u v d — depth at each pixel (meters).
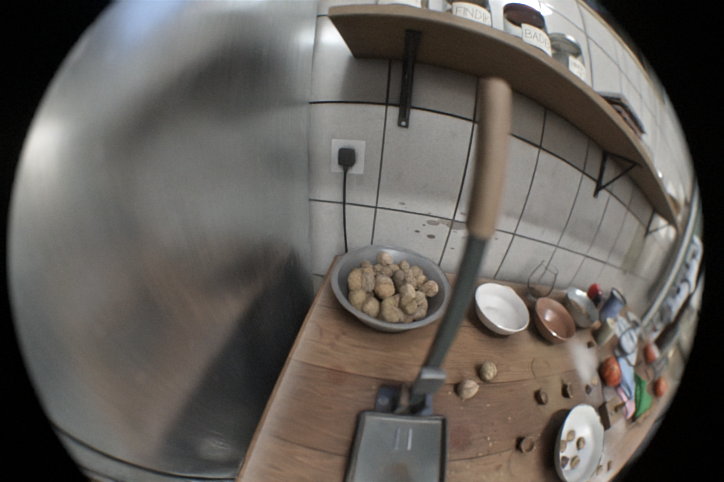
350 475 0.145
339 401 0.252
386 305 0.347
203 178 0.171
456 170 0.410
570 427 0.122
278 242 0.379
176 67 0.078
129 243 0.095
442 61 0.255
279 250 0.388
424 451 0.177
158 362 0.119
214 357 0.213
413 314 0.367
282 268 0.412
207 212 0.189
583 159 0.273
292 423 0.213
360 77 0.337
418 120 0.369
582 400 0.157
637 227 0.240
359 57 0.302
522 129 0.310
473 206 0.136
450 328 0.168
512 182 0.386
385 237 0.539
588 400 0.147
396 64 0.307
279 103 0.266
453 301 0.161
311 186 0.499
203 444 0.148
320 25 0.265
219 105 0.155
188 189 0.154
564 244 0.416
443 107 0.341
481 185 0.127
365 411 0.225
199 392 0.172
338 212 0.526
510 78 0.213
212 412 0.188
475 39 0.140
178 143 0.124
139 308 0.106
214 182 0.189
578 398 0.167
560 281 0.482
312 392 0.260
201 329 0.192
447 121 0.356
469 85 0.296
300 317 0.562
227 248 0.235
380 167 0.451
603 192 0.282
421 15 0.127
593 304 0.323
